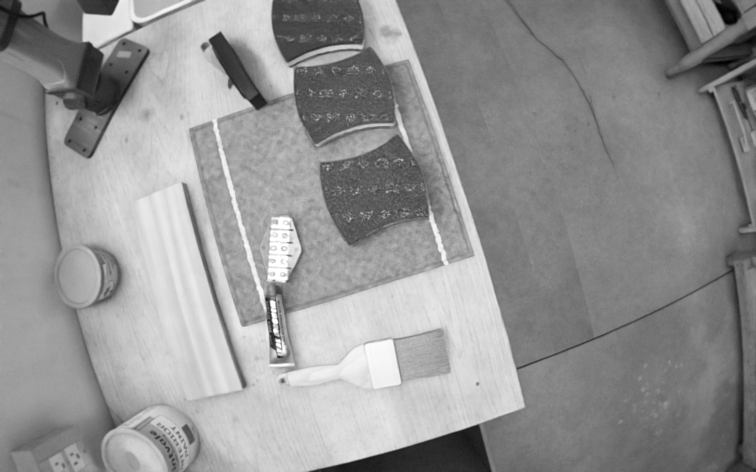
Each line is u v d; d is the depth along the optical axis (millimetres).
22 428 417
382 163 618
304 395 637
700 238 1546
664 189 1552
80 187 647
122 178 647
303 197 642
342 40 629
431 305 641
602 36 1573
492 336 640
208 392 618
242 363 638
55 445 427
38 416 460
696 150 1559
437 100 1561
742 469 1438
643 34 1575
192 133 645
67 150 649
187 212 627
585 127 1560
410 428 635
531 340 1533
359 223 616
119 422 634
